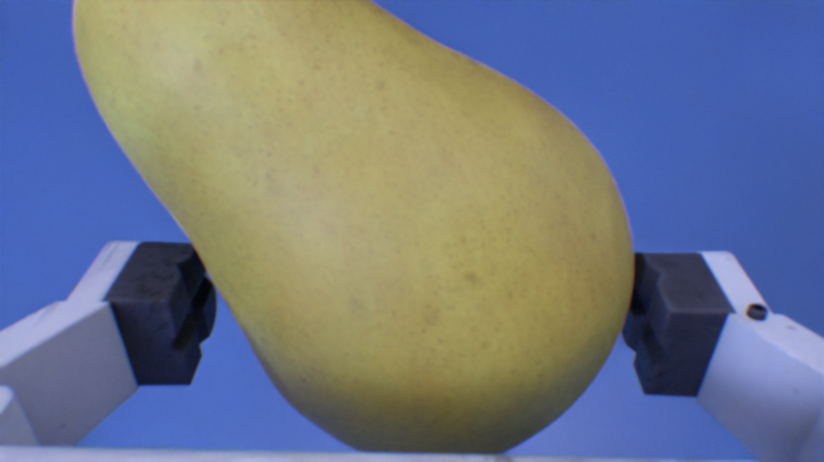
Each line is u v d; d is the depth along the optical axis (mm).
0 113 446
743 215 416
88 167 422
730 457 330
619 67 491
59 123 443
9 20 500
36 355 84
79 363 90
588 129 454
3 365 80
